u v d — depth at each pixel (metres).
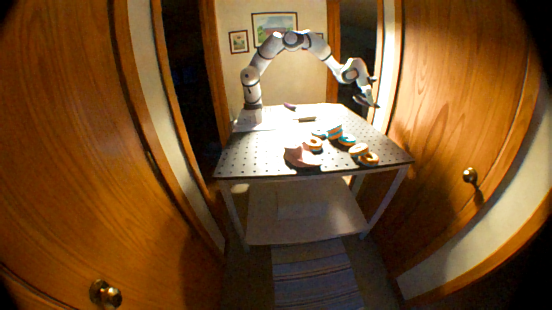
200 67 3.645
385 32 0.667
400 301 0.524
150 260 0.337
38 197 0.084
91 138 0.218
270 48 0.780
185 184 0.658
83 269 0.129
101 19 0.175
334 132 0.765
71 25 0.105
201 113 4.419
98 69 0.215
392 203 0.837
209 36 1.172
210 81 1.414
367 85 0.767
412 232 0.620
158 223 0.425
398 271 0.640
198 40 3.310
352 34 3.262
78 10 0.104
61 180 0.138
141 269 0.289
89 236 0.174
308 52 1.565
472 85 0.251
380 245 0.907
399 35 0.558
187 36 3.213
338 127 0.746
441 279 0.321
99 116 0.239
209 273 0.714
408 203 0.689
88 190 0.199
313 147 0.715
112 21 0.208
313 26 1.395
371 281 0.742
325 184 1.371
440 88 0.422
